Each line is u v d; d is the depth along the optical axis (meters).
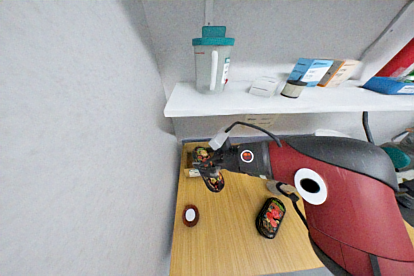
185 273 0.291
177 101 0.255
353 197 0.108
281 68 0.398
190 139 0.645
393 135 0.781
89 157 0.123
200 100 0.259
